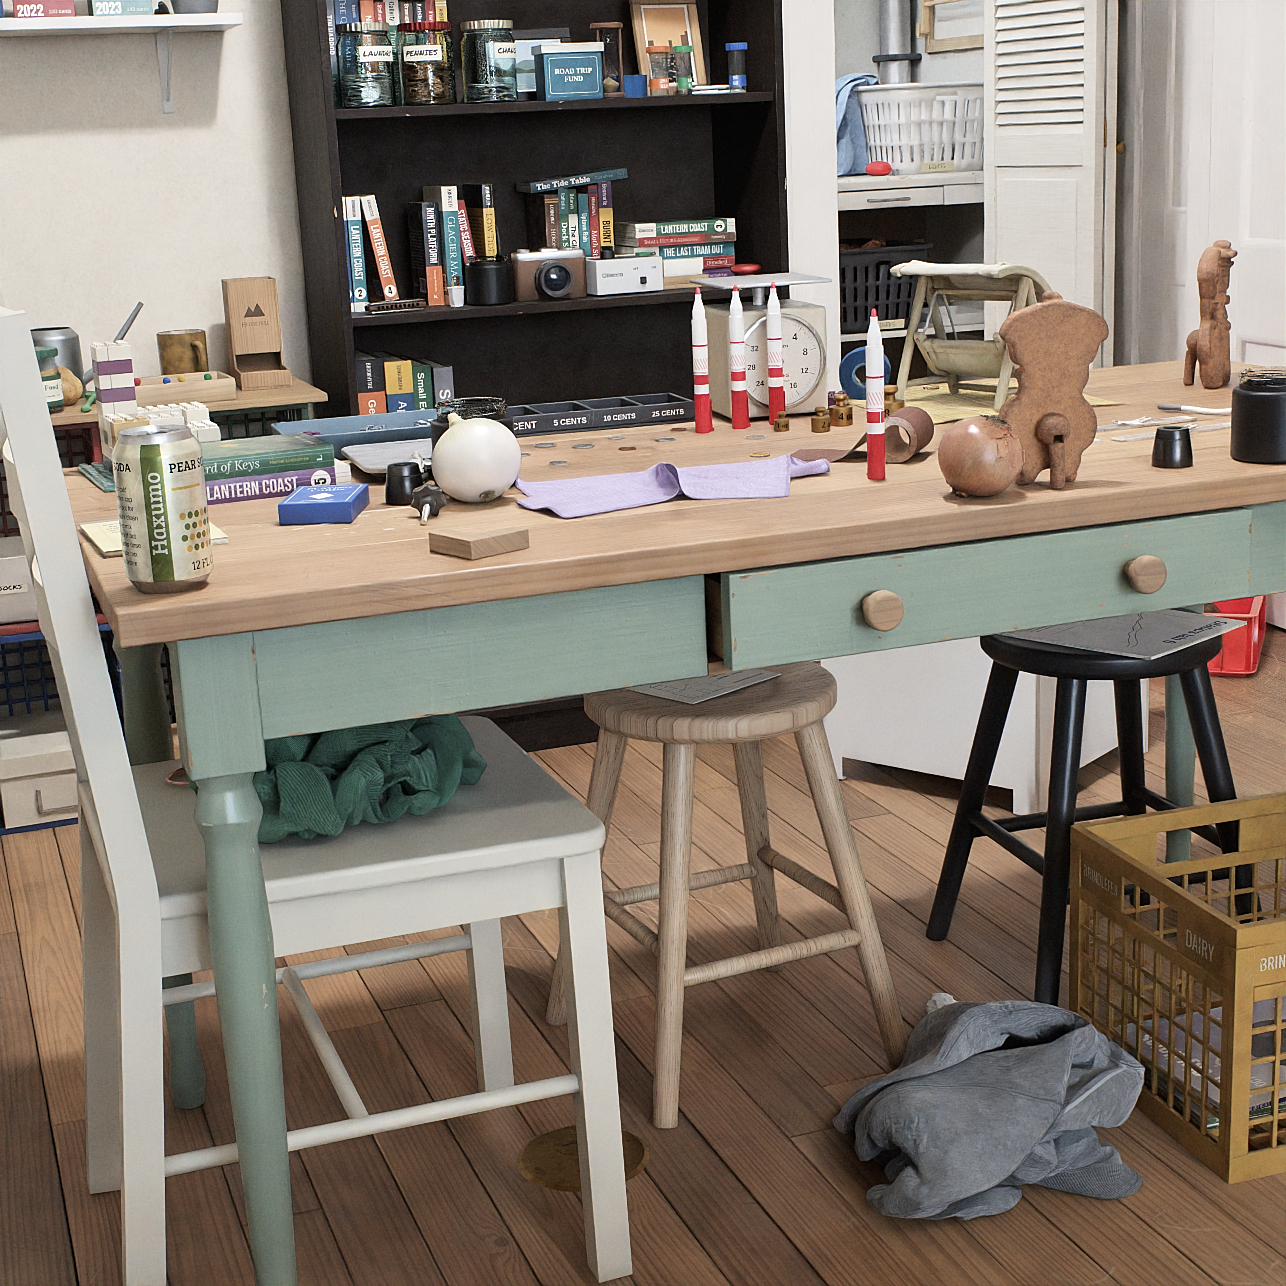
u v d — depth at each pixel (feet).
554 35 11.347
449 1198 6.780
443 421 6.186
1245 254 13.313
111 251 11.195
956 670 10.234
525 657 5.370
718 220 11.771
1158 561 5.722
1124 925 7.103
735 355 7.178
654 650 5.501
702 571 5.339
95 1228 6.693
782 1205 6.639
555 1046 7.869
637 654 5.485
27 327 5.052
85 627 5.267
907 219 21.198
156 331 11.378
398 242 11.602
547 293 11.048
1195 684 7.856
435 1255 6.439
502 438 5.927
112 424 6.662
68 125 10.969
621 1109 7.340
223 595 4.945
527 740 11.602
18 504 5.559
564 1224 6.586
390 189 11.517
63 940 9.161
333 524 5.801
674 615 5.499
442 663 5.291
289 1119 7.381
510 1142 7.138
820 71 12.380
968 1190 6.247
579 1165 6.250
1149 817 7.461
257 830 5.247
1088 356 5.814
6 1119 7.480
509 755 6.648
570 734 11.690
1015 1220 6.485
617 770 7.687
